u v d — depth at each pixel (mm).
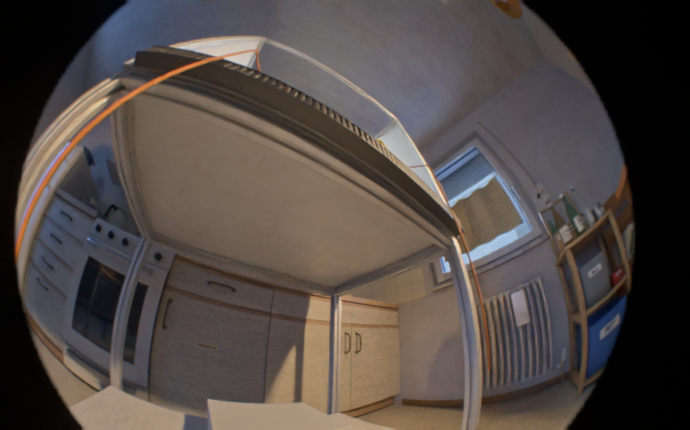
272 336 850
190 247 589
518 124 818
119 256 489
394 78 1199
